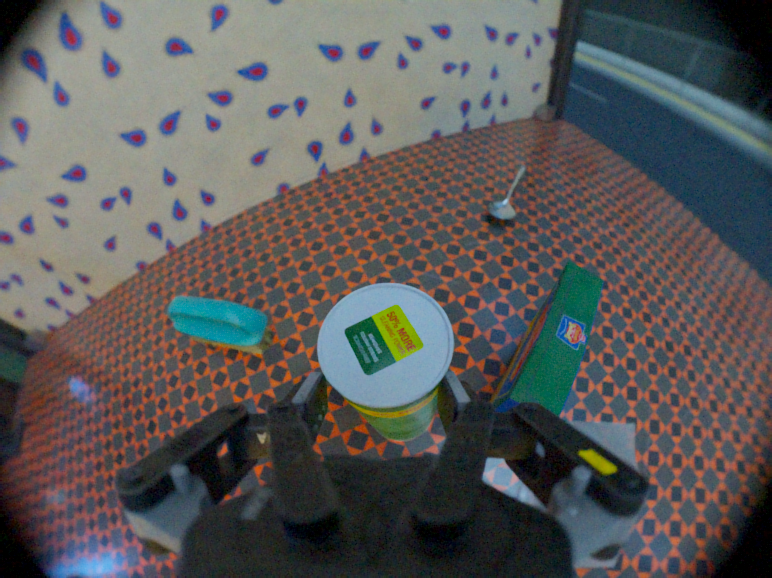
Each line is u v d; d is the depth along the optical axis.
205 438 0.073
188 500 0.053
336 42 0.353
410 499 0.056
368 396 0.130
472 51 0.442
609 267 0.351
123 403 0.310
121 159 0.317
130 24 0.199
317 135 0.471
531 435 0.080
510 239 0.399
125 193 0.357
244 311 0.298
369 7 0.323
